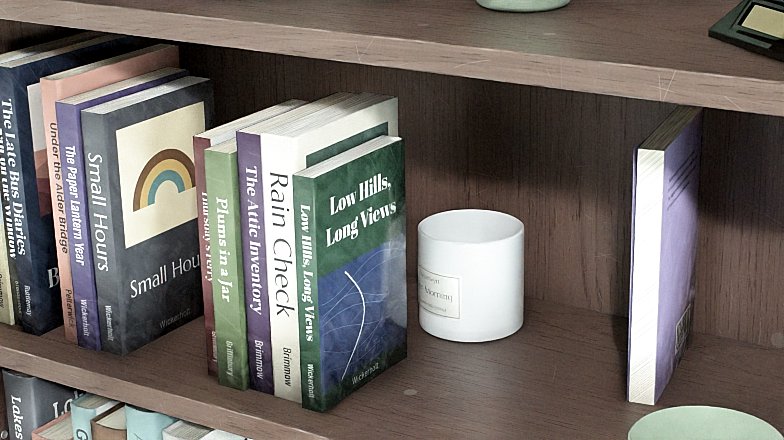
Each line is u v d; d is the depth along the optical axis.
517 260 1.111
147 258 1.109
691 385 1.038
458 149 1.196
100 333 1.110
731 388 1.032
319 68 1.247
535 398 1.023
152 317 1.125
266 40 0.907
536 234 1.179
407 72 1.201
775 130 1.049
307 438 0.984
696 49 0.813
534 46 0.828
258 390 1.043
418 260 1.130
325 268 0.983
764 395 1.021
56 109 1.063
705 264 1.108
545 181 1.161
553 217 1.167
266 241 0.998
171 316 1.144
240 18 0.919
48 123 1.078
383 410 1.011
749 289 1.095
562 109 1.135
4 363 1.130
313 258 0.973
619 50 0.815
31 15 1.008
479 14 0.917
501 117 1.166
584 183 1.143
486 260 1.092
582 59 0.797
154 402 1.053
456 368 1.072
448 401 1.022
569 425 0.984
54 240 1.140
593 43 0.833
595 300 1.168
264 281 1.010
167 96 1.099
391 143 1.026
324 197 0.968
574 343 1.110
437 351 1.101
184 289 1.152
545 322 1.149
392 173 1.033
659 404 1.011
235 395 1.037
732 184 1.078
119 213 1.074
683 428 0.954
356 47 0.873
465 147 1.192
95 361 1.096
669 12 0.911
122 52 1.169
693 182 1.046
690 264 1.069
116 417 1.141
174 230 1.130
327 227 0.977
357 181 0.999
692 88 0.768
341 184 0.983
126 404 1.104
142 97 1.087
